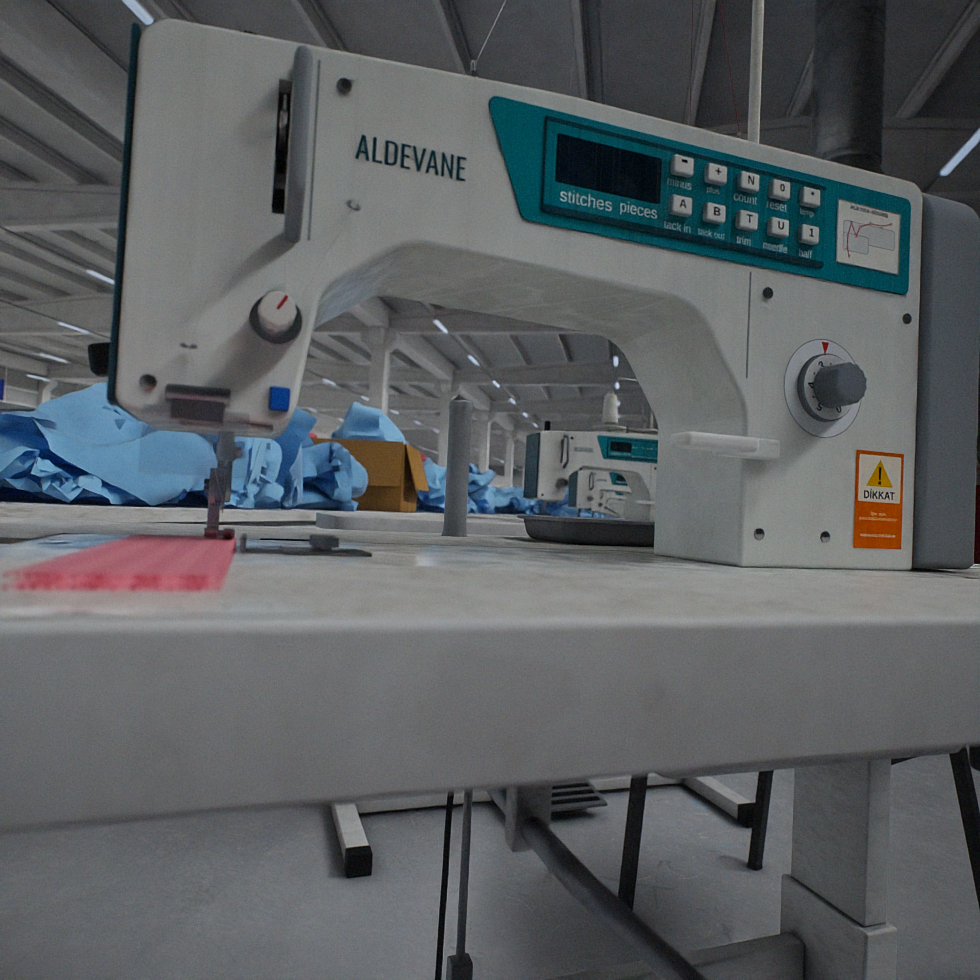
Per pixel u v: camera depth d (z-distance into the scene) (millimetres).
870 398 439
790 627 190
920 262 455
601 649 171
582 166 371
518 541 612
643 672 175
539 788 331
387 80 340
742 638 185
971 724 212
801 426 420
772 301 415
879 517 440
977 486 1114
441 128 349
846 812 609
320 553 333
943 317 454
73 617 140
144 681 137
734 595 245
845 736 196
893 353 446
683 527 459
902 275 448
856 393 407
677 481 468
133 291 302
